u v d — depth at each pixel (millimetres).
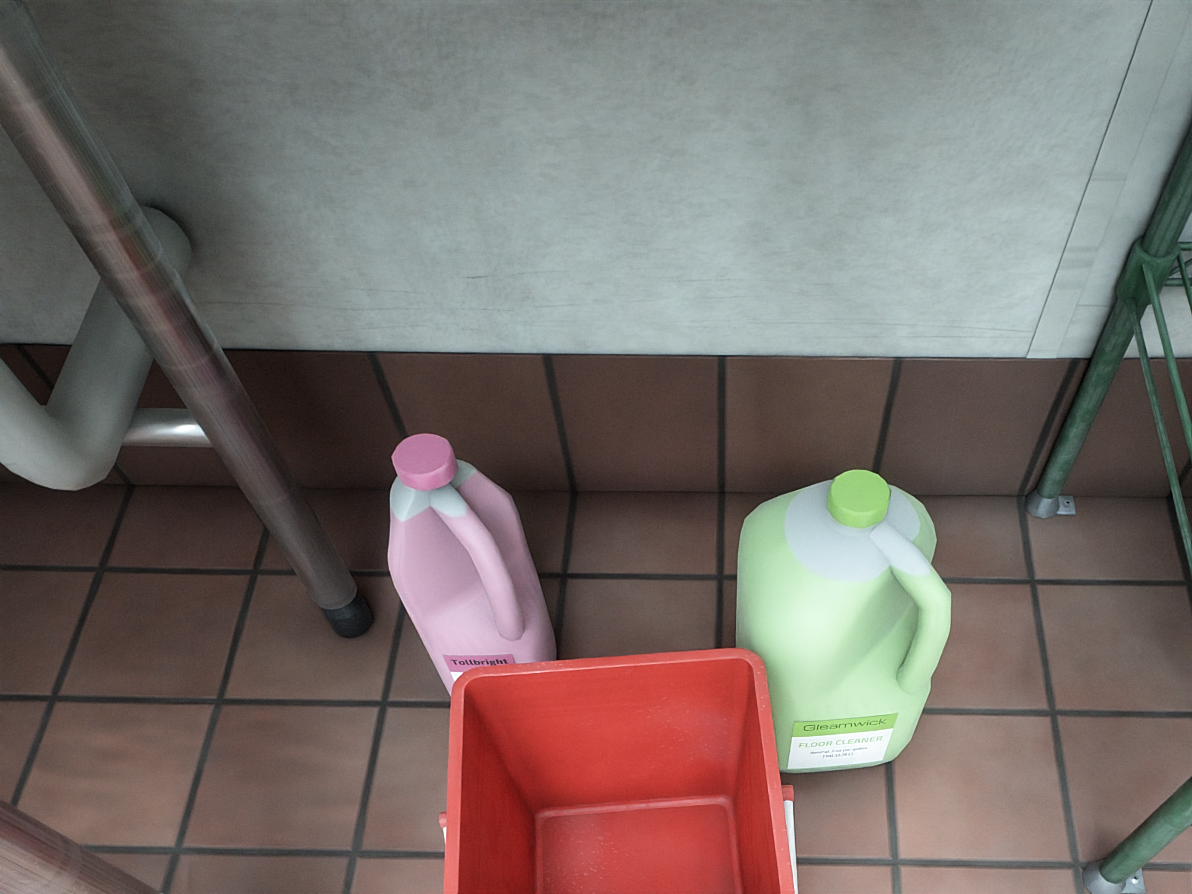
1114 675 809
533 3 548
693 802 753
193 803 764
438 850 745
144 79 590
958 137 608
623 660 589
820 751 726
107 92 597
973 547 869
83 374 584
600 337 748
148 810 762
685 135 610
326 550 738
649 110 597
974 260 683
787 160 622
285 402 811
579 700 618
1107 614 836
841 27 555
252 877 736
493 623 702
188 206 662
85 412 576
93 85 593
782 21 553
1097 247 671
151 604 849
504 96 592
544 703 618
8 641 833
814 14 549
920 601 590
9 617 844
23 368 788
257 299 726
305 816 758
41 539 881
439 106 599
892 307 718
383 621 839
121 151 630
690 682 610
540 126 607
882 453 848
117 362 600
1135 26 552
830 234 667
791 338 745
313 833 752
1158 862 735
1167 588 848
